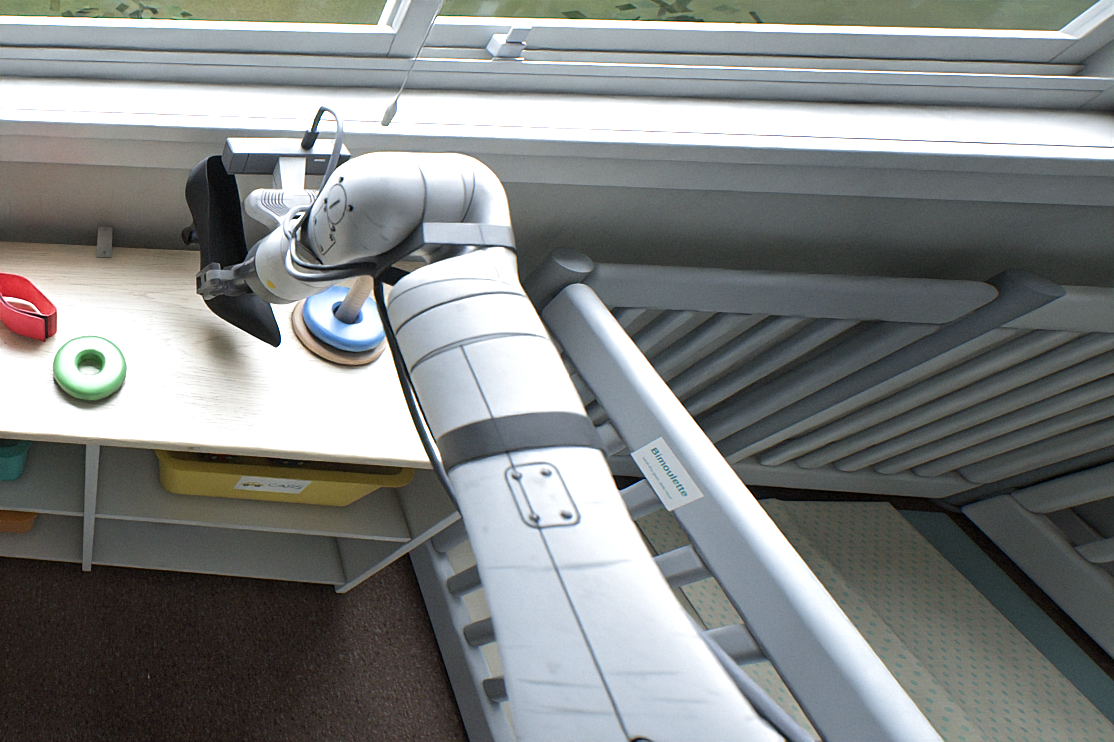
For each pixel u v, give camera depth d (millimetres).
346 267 372
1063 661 960
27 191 833
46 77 789
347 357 680
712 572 556
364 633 1005
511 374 270
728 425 1010
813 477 1124
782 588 498
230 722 919
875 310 764
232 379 676
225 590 1056
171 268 809
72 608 1037
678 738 189
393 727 913
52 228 887
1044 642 979
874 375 860
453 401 284
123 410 647
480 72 736
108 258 825
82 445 919
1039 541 1037
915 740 418
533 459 250
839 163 663
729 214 763
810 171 692
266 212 522
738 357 871
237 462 891
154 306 759
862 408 976
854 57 724
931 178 686
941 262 796
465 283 298
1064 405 897
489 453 262
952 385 880
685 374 932
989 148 649
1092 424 959
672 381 952
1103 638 967
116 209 846
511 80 739
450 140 682
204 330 729
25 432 630
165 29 733
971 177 681
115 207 843
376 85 760
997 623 998
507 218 322
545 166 718
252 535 1068
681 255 825
